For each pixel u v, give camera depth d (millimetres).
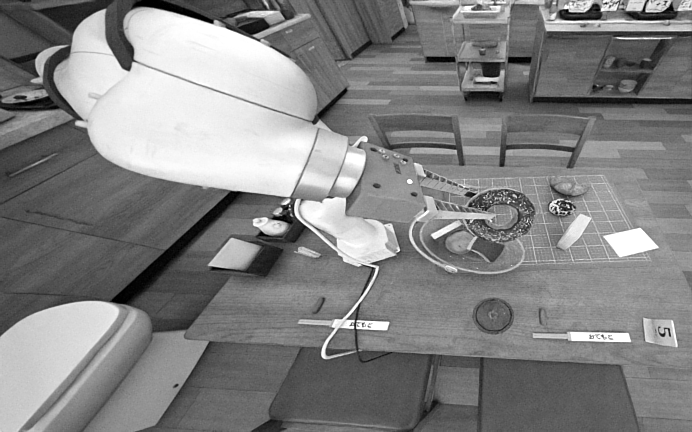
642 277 592
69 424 687
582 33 1728
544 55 2088
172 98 113
